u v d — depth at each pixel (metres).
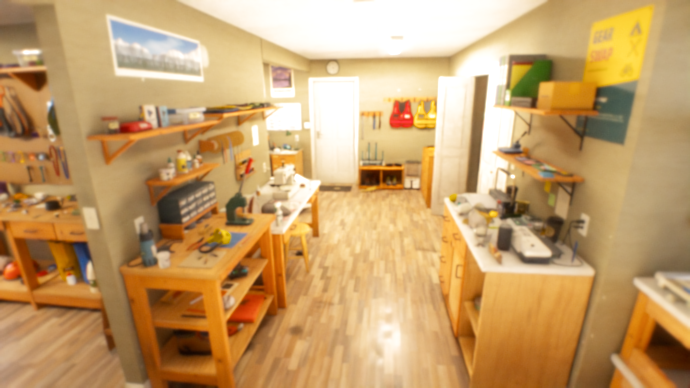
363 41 4.260
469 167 5.130
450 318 2.603
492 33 3.570
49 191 3.156
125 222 1.863
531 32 2.593
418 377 2.187
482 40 3.946
